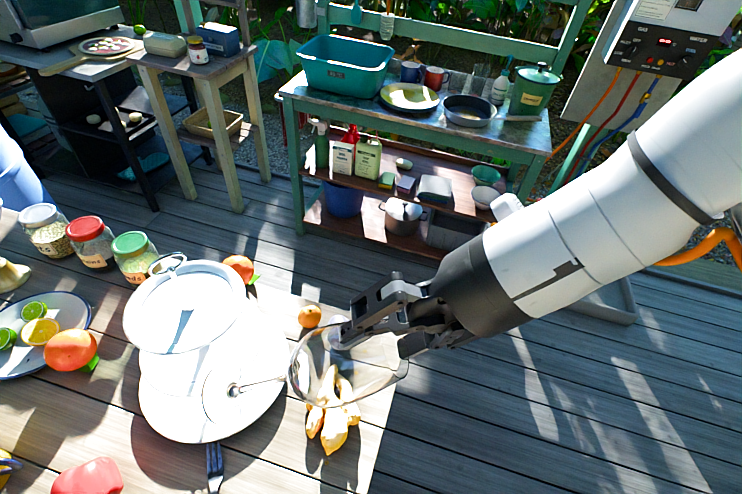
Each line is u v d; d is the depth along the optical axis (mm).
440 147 3286
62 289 819
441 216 2144
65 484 516
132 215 2082
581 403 1572
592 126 1725
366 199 2193
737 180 171
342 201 1946
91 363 710
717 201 179
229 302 574
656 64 1368
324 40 1639
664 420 1556
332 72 1457
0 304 779
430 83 1618
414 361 1629
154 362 600
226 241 2016
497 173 1848
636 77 1471
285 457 634
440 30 1568
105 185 2083
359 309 297
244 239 2040
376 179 1797
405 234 1994
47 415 642
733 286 2298
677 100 197
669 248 208
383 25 1562
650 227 201
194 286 592
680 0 1230
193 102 2176
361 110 1459
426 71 1607
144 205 2149
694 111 185
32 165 2147
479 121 1401
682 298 2062
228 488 595
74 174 2100
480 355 1683
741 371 1765
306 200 2328
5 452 585
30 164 2137
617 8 1396
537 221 240
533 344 1753
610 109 1636
